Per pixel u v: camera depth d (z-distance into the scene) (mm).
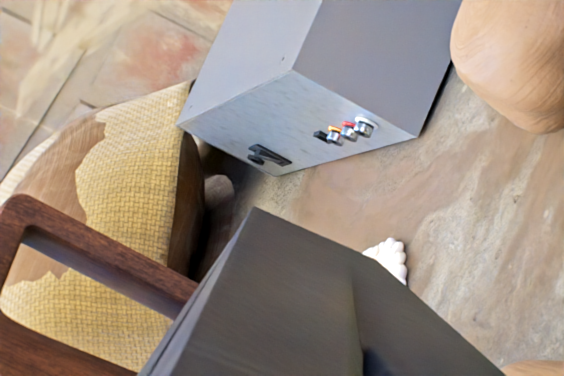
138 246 805
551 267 466
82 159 850
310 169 778
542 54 464
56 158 870
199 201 866
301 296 77
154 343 775
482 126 580
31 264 802
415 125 635
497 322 484
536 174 510
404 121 633
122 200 814
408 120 634
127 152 836
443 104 635
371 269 94
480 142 573
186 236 840
